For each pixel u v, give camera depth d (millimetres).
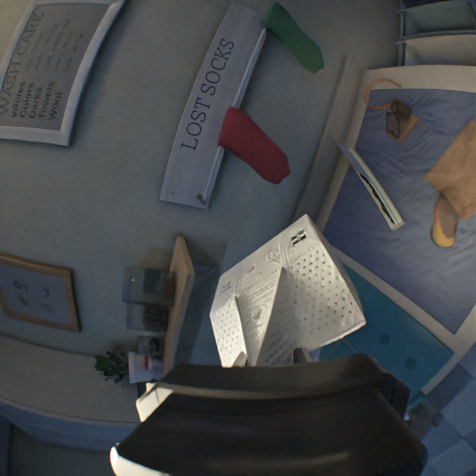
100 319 576
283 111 517
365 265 495
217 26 353
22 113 259
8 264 365
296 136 563
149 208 505
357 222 541
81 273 495
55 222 414
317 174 621
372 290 456
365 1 377
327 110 559
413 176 385
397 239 418
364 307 465
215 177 518
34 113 277
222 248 632
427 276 328
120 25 272
